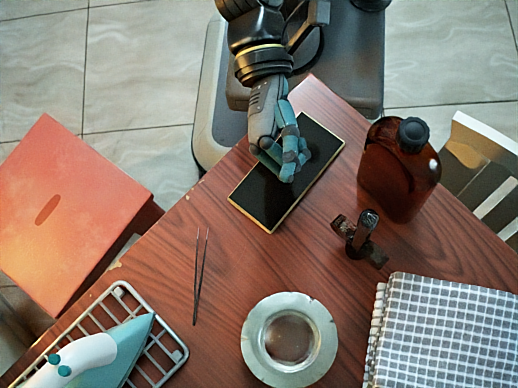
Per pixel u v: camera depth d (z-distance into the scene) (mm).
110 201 1154
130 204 1148
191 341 771
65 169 1182
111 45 1768
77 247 1136
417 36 1675
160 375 763
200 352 766
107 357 681
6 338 1380
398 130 599
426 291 696
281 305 736
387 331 691
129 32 1774
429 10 1694
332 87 1123
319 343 719
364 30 1149
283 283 779
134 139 1677
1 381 781
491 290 682
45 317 1566
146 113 1695
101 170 1173
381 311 734
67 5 1826
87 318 793
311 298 737
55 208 1162
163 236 813
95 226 1144
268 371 716
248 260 792
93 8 1812
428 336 682
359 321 756
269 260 789
